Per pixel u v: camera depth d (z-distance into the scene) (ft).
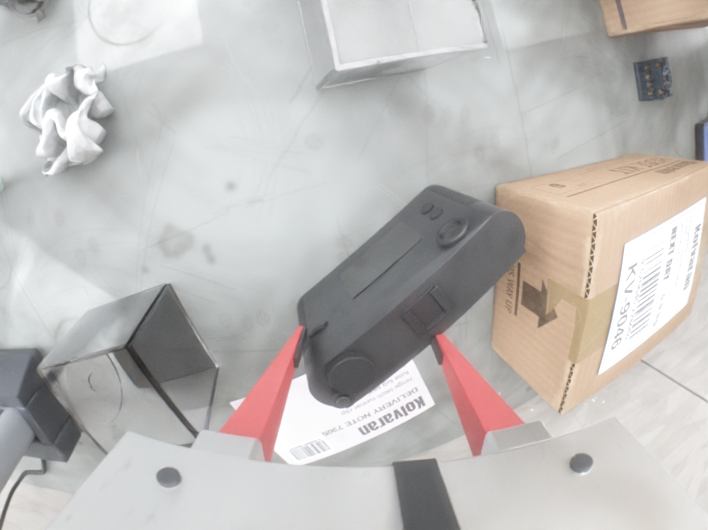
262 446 0.272
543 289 0.637
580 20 0.818
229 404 0.728
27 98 0.561
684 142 1.006
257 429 0.285
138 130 0.629
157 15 0.611
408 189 0.757
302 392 0.756
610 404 0.773
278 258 0.715
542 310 0.641
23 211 0.581
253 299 0.713
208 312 0.696
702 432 0.445
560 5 0.798
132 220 0.644
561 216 0.574
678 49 0.955
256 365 0.731
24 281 0.591
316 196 0.717
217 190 0.675
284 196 0.704
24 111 0.500
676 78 0.960
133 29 0.603
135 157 0.633
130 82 0.615
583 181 0.688
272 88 0.677
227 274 0.696
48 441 0.462
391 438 0.839
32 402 0.480
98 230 0.628
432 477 0.179
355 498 0.170
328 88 0.699
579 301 0.525
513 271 0.748
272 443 0.307
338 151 0.717
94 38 0.586
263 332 0.726
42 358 0.592
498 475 0.174
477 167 0.787
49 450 0.462
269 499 0.166
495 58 0.769
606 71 0.856
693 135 1.025
